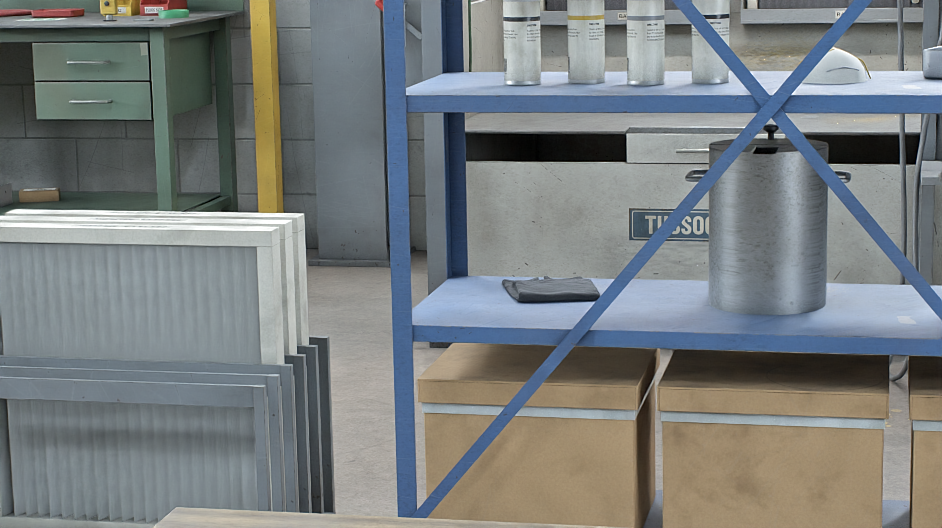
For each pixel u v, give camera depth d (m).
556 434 3.416
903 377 5.031
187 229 3.597
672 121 5.482
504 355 3.607
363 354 5.417
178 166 7.175
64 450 3.759
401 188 3.299
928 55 3.354
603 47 3.406
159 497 3.723
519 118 5.642
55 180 7.290
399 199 3.304
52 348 3.708
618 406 3.374
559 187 5.348
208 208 6.779
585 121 5.528
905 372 4.899
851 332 3.215
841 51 3.337
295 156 7.071
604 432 3.396
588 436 3.404
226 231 3.580
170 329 3.675
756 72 3.562
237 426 3.685
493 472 3.454
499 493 3.459
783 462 3.338
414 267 6.715
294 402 3.604
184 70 6.645
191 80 6.714
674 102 3.176
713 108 3.165
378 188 6.711
